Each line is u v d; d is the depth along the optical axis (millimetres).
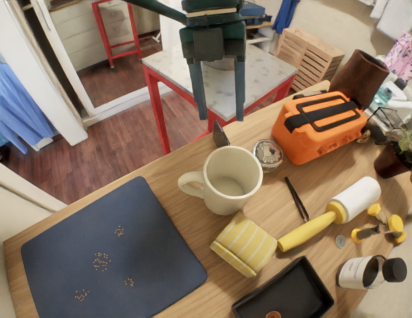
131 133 1524
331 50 1401
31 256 227
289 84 623
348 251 258
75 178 1270
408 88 406
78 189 1223
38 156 1361
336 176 342
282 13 1690
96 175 1295
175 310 215
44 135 1294
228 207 247
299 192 322
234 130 398
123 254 251
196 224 288
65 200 1167
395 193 318
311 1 1458
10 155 1350
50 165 1319
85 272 229
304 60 1605
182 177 248
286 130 340
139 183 318
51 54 1106
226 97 466
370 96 352
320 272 242
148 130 1546
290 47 1648
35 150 1395
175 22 1290
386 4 825
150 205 297
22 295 192
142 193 308
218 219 294
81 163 1345
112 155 1398
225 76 521
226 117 428
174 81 504
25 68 787
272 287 231
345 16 1267
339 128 299
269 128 406
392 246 253
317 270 244
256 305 217
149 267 243
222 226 287
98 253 246
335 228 282
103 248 252
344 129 299
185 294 225
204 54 192
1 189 300
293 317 204
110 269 236
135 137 1501
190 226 286
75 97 1529
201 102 277
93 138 1485
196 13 170
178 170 340
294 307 212
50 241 247
